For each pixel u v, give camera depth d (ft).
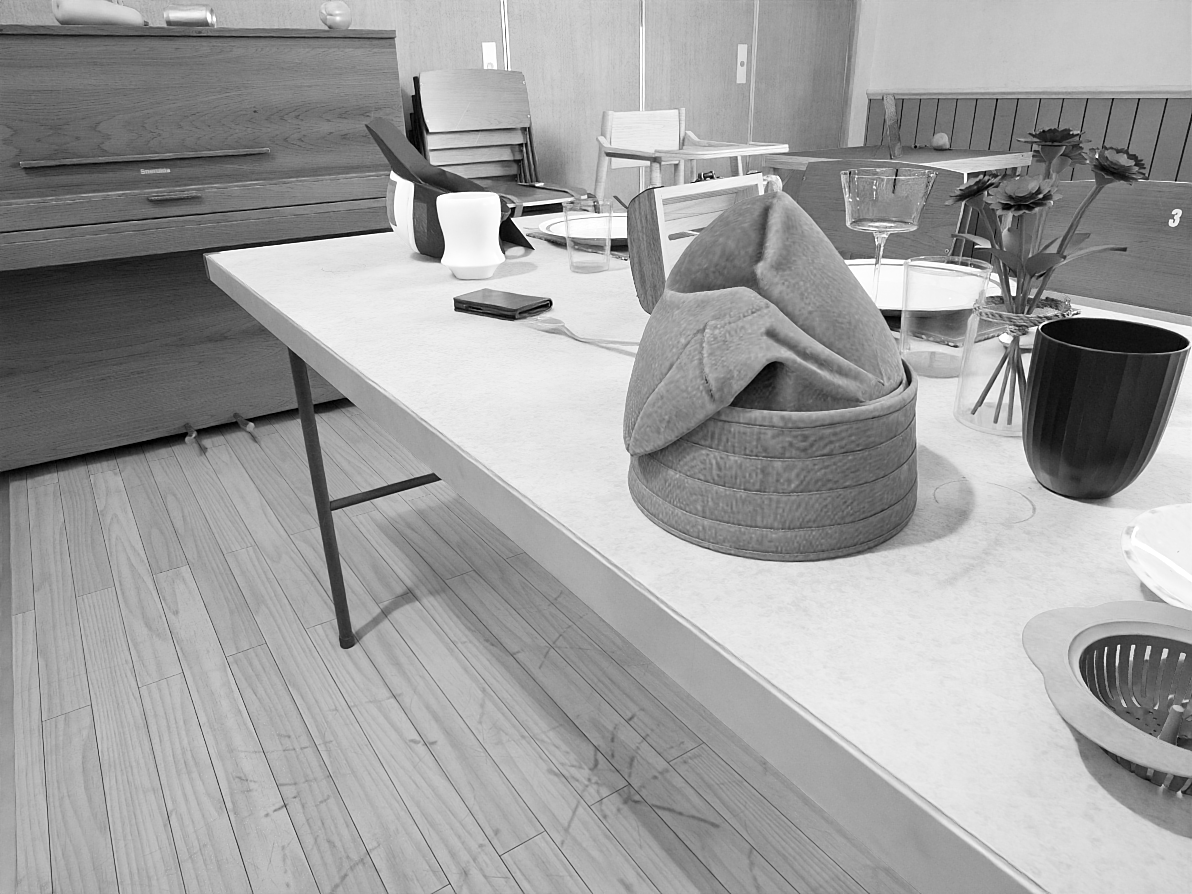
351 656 5.099
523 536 1.782
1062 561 1.465
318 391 8.739
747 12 11.856
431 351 2.727
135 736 4.502
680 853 3.741
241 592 5.781
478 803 4.028
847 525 1.474
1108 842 0.928
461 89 9.046
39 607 5.666
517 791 4.091
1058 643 1.092
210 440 8.340
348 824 3.930
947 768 1.032
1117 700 1.127
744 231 1.520
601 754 4.305
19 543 6.490
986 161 10.324
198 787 4.160
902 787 1.010
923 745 1.069
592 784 4.122
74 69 6.717
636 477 1.678
